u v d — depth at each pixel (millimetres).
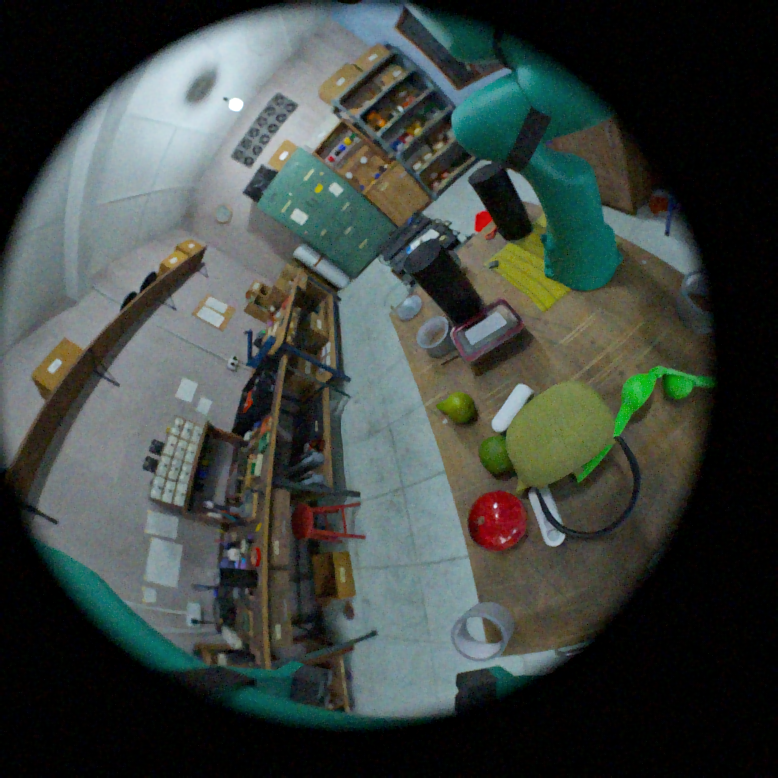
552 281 343
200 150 1762
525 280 400
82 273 1021
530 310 372
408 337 650
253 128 1994
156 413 1384
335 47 1168
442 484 1113
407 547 1047
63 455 652
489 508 231
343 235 2981
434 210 2557
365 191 2561
